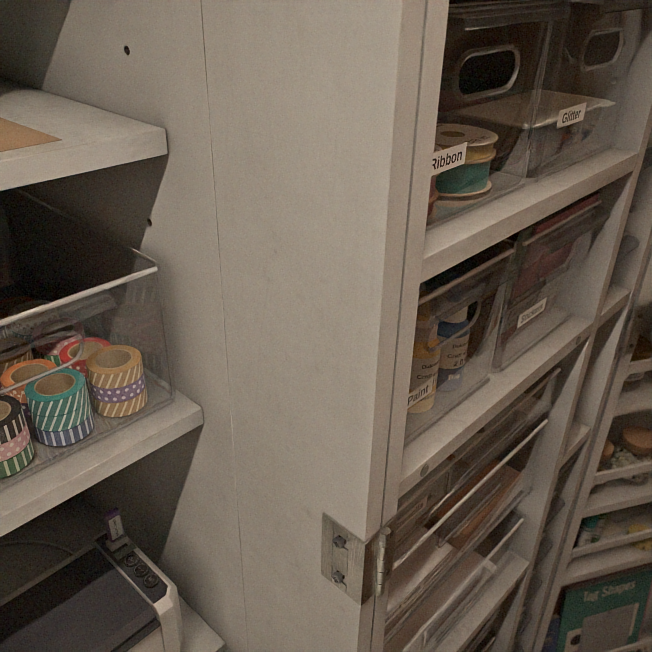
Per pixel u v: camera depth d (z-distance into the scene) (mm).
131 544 724
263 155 394
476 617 822
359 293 379
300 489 507
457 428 539
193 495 656
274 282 433
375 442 426
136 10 429
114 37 458
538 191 502
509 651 1017
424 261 392
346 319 396
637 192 723
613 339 807
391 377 410
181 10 398
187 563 738
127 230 549
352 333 397
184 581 767
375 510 464
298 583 567
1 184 384
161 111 451
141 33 435
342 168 353
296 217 394
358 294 380
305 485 499
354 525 472
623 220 648
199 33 394
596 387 848
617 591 1309
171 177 473
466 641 798
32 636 627
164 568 800
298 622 595
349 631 535
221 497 612
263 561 599
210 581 709
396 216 349
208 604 739
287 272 419
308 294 412
